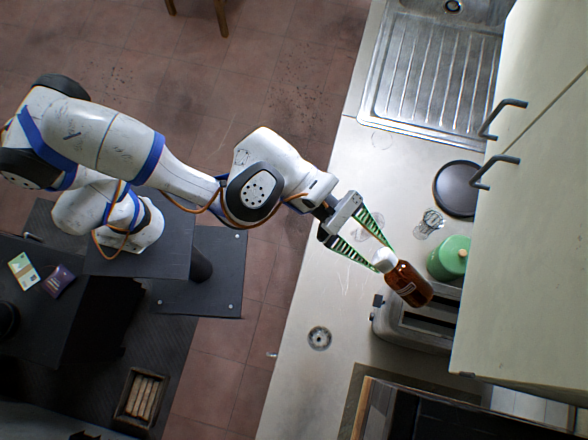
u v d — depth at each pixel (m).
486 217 0.719
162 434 2.051
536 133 0.597
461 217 1.356
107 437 1.932
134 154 0.741
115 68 2.580
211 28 2.638
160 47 2.611
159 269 1.416
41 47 2.632
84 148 0.724
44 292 1.587
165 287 2.217
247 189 0.786
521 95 0.693
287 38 2.607
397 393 0.611
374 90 1.475
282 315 2.185
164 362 2.133
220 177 0.911
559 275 0.447
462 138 1.422
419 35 1.536
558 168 0.507
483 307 0.634
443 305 1.169
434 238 1.340
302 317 1.287
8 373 2.133
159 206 1.472
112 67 2.582
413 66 1.504
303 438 1.201
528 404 1.015
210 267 2.190
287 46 2.593
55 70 2.586
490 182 0.743
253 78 2.541
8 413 1.861
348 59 2.561
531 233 0.537
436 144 1.421
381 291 1.227
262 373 2.115
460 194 1.359
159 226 1.430
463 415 0.599
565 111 0.524
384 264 0.885
